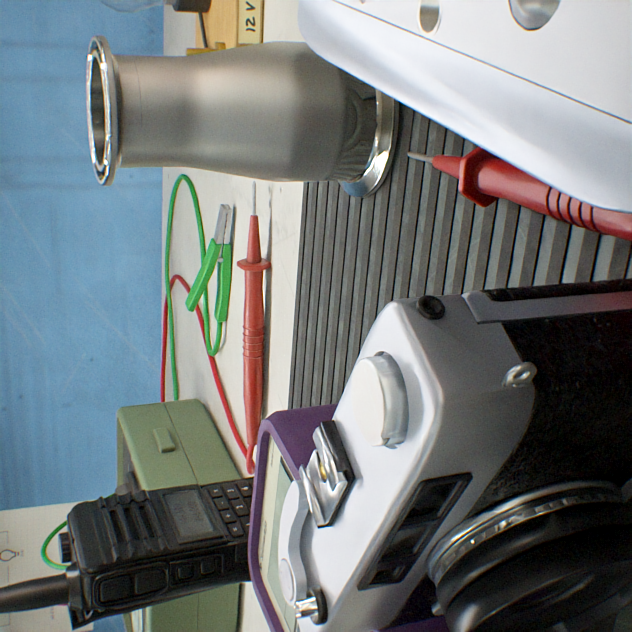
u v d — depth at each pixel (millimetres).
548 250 238
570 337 174
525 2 116
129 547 386
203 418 594
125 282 729
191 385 662
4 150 654
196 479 533
